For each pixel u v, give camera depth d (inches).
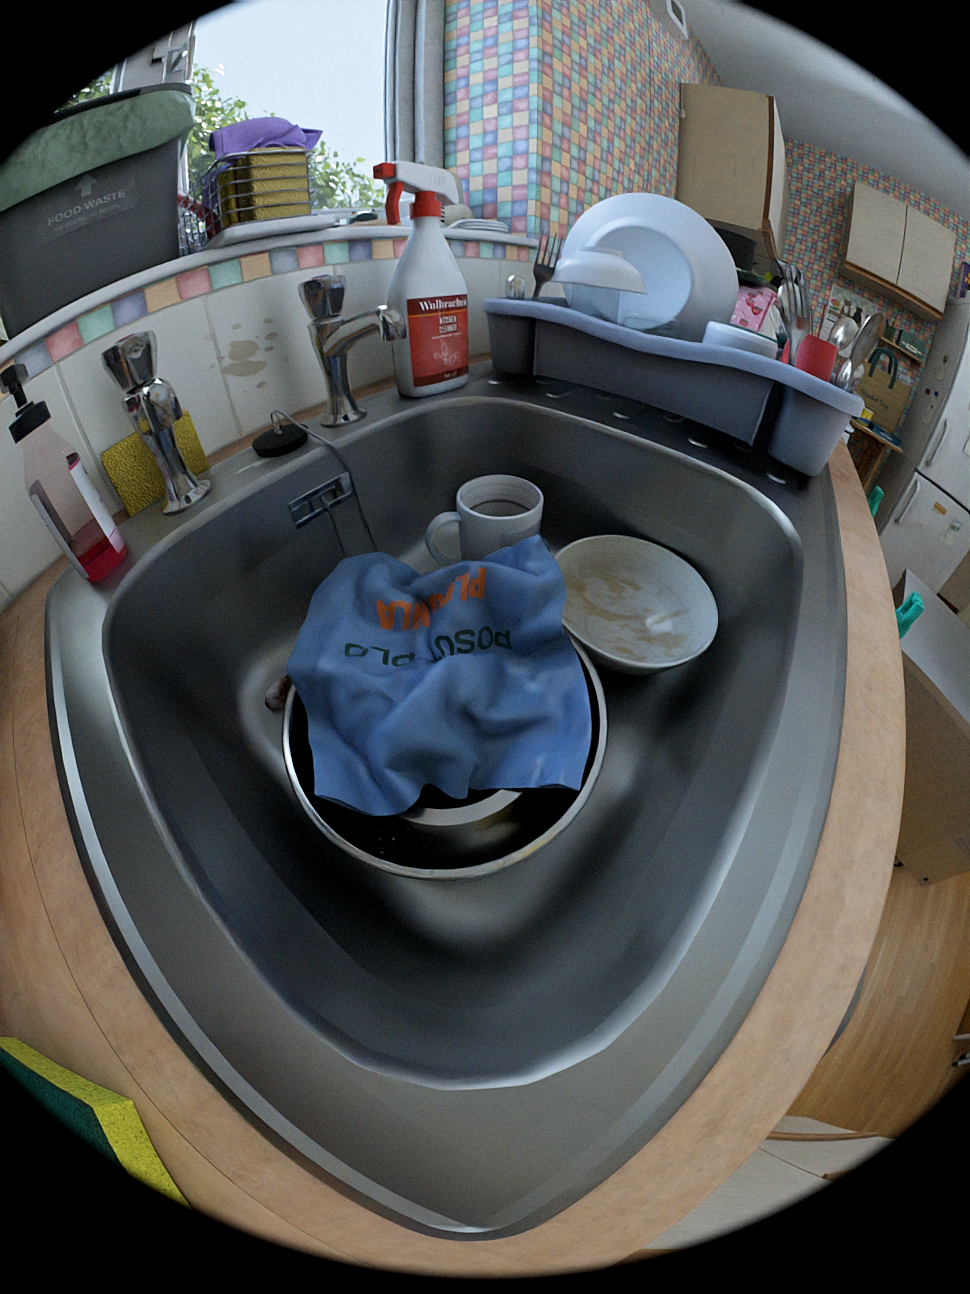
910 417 44.34
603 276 11.82
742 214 22.80
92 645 6.02
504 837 8.03
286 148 5.84
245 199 6.93
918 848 20.51
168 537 8.70
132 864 3.39
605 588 14.70
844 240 31.35
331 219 9.17
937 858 17.78
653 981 3.01
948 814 17.15
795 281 28.62
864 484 56.86
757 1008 2.40
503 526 12.98
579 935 6.01
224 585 10.85
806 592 7.17
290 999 2.76
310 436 12.42
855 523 9.75
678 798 7.13
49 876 2.73
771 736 5.05
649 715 11.83
